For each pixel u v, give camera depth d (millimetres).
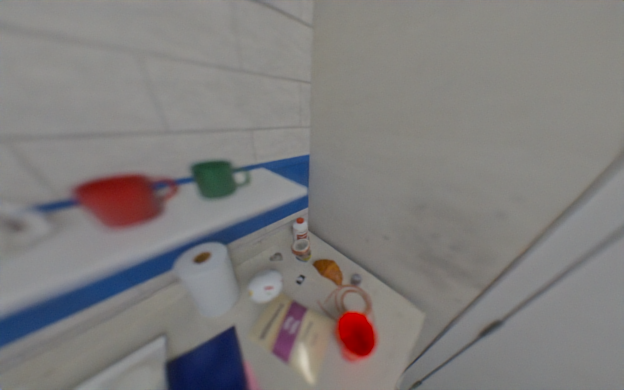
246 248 701
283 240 848
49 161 307
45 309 377
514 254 375
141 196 267
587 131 265
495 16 291
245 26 426
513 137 321
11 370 363
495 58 306
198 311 539
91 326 438
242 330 495
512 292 395
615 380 330
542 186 315
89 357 433
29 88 268
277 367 425
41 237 247
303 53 559
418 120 422
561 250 321
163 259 509
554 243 324
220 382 396
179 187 418
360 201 641
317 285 630
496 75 311
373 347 390
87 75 299
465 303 486
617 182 258
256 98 512
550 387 408
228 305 537
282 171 695
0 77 250
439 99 380
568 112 272
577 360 359
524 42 279
